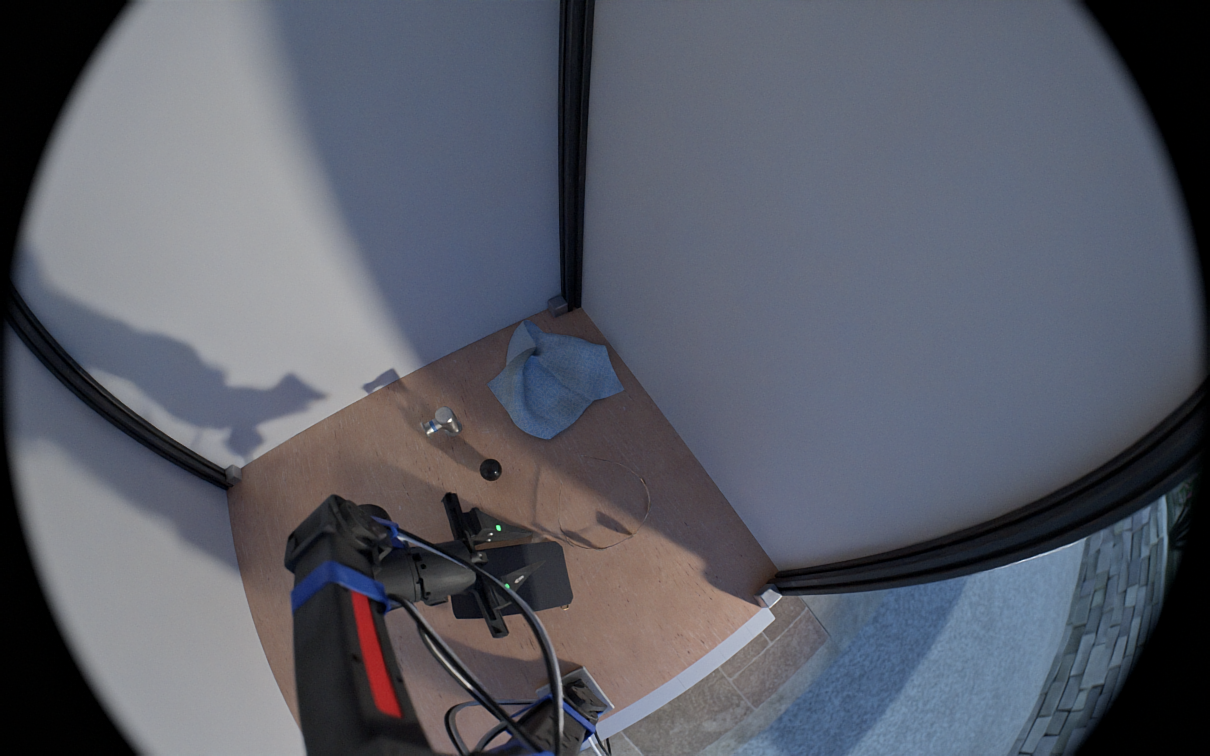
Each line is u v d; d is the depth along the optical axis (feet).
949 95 0.333
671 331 1.602
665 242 1.346
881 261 0.659
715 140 0.899
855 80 0.481
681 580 1.593
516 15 0.889
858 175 0.607
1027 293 0.366
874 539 0.965
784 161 0.754
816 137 0.643
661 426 2.015
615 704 1.252
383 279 1.492
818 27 0.462
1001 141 0.291
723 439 1.607
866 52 0.419
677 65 0.838
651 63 0.908
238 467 1.565
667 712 2.996
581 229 1.864
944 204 0.465
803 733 3.037
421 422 1.747
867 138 0.540
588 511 1.750
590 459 1.892
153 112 0.291
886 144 0.511
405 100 0.952
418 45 0.810
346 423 1.861
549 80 1.190
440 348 2.077
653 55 0.880
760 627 1.470
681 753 2.683
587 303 2.295
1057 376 0.339
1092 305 0.231
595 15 0.943
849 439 0.954
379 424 1.883
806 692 3.410
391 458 1.790
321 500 1.606
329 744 0.220
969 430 0.576
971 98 0.298
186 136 0.462
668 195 1.197
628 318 1.905
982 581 3.968
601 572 1.597
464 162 1.301
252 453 1.599
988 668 2.883
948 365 0.592
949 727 2.415
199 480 1.255
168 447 1.004
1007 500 0.492
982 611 3.627
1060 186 0.220
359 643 0.427
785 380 1.116
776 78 0.631
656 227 1.348
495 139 1.295
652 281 1.551
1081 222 0.205
